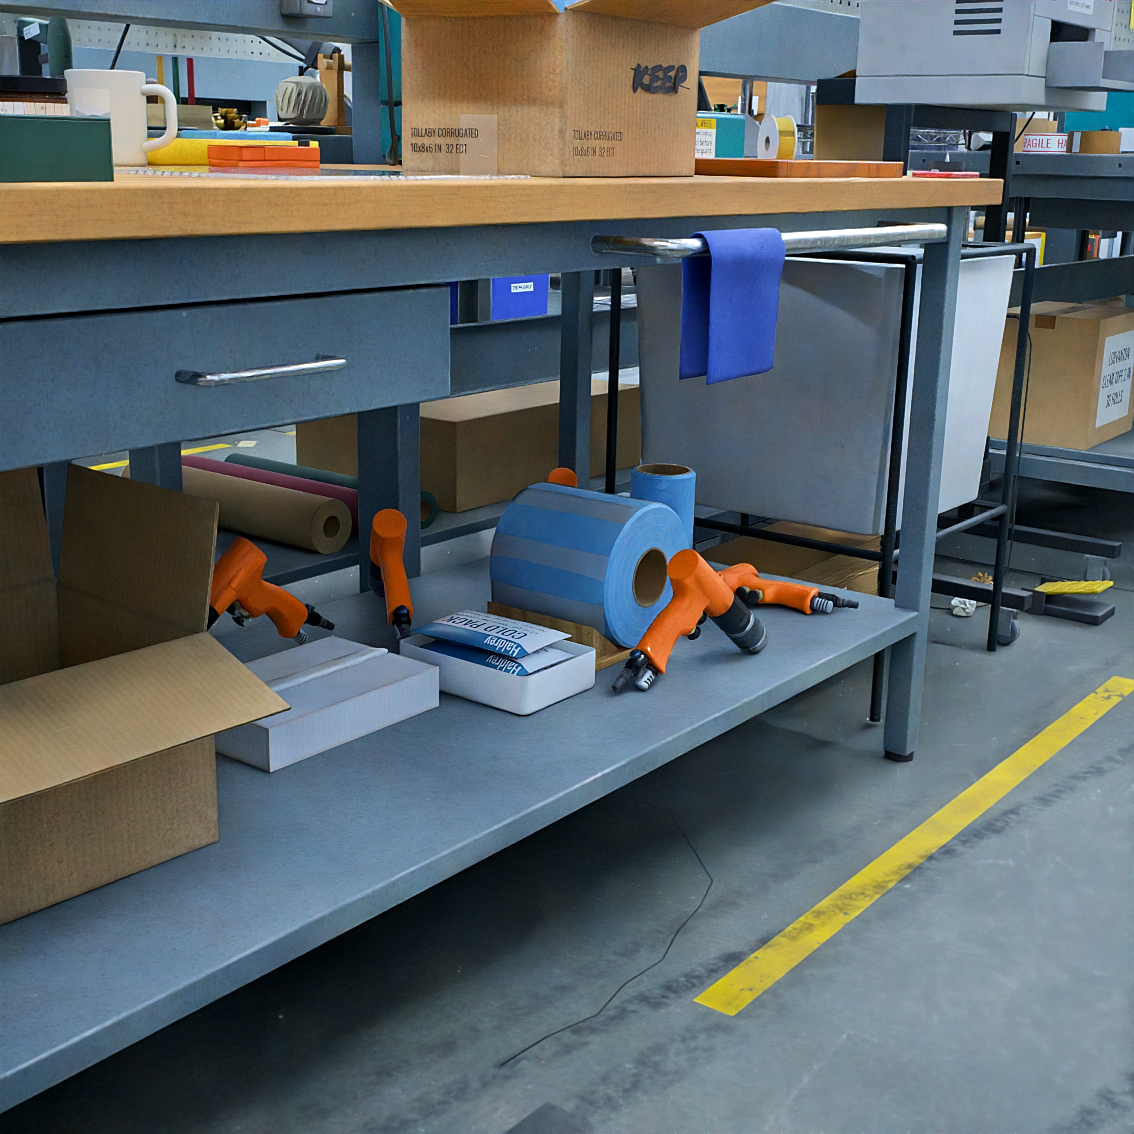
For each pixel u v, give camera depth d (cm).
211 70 531.1
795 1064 153.5
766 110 935.8
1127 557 352.0
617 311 259.5
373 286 124.3
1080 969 172.7
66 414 105.5
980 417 262.7
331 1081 149.1
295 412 122.3
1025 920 183.5
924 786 221.8
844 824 208.7
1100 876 195.2
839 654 204.8
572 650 190.8
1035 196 336.7
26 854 129.6
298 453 299.6
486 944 175.3
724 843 202.1
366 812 152.7
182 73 521.8
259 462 287.3
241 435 474.5
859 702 255.2
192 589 141.3
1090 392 347.0
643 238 143.1
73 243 101.6
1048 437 354.8
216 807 144.6
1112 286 471.6
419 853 144.1
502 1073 151.0
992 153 319.8
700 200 151.7
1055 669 273.8
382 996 164.1
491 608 204.9
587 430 258.4
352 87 225.5
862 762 230.1
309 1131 141.5
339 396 125.8
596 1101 146.8
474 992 165.3
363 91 224.3
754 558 266.8
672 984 167.7
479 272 134.2
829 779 223.5
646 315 258.3
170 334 111.2
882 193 182.2
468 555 341.4
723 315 147.9
